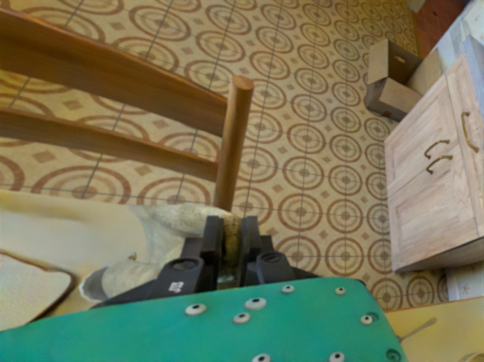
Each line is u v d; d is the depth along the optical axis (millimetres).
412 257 1103
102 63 300
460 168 954
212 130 391
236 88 329
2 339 60
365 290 112
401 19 2400
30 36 270
